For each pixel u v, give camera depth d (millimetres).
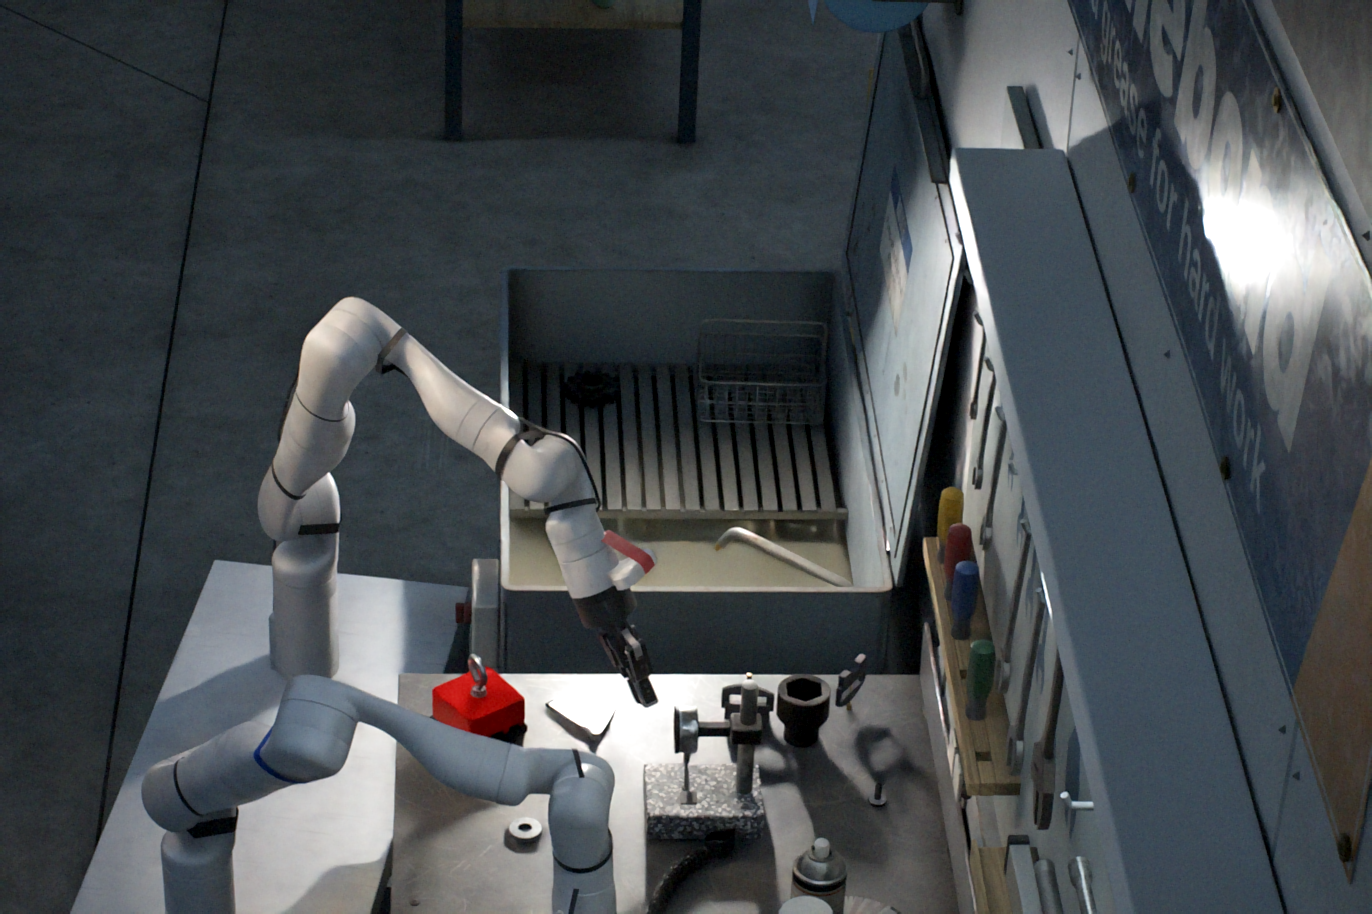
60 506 6487
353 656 4924
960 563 4086
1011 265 3533
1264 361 2762
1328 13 2488
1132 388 3342
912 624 5101
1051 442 3252
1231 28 2905
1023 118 3976
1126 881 2714
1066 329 3430
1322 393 2583
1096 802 2844
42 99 7892
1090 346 3404
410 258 7334
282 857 4540
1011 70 4160
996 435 4115
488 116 7900
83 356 6945
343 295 7192
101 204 7480
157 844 4548
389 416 6805
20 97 7897
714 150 7806
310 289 7207
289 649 4832
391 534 6461
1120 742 2865
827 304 5522
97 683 6028
